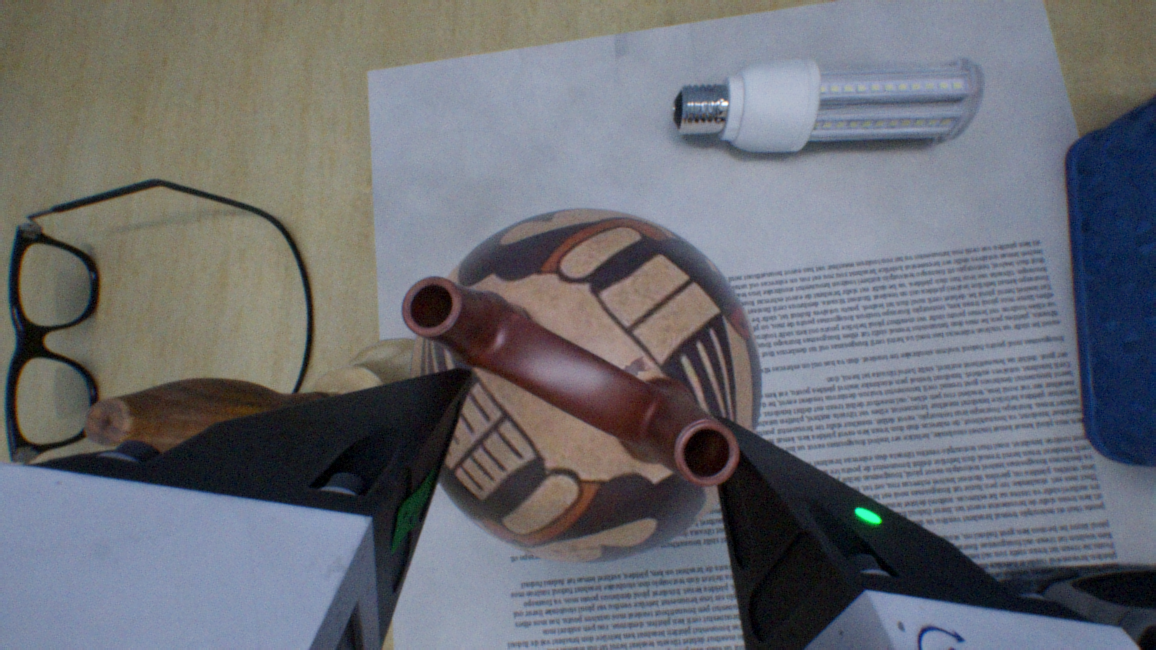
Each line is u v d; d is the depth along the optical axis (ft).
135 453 0.200
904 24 0.938
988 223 0.877
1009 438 0.827
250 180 0.996
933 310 0.864
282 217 0.980
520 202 0.947
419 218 0.957
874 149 0.910
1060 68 0.905
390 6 1.026
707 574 0.833
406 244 0.952
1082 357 0.826
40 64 1.071
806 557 0.258
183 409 0.435
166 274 0.982
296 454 0.224
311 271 0.960
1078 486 0.810
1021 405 0.833
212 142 1.014
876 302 0.873
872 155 0.909
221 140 1.013
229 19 1.051
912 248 0.881
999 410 0.834
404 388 0.329
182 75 1.041
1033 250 0.865
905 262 0.879
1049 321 0.847
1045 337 0.844
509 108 0.975
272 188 0.990
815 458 0.845
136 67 1.052
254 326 0.954
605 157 0.946
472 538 0.869
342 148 0.991
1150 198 0.726
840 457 0.843
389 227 0.960
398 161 0.977
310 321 0.936
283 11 1.044
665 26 0.974
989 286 0.862
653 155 0.940
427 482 0.285
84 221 1.011
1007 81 0.909
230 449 0.217
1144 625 0.552
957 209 0.884
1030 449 0.823
